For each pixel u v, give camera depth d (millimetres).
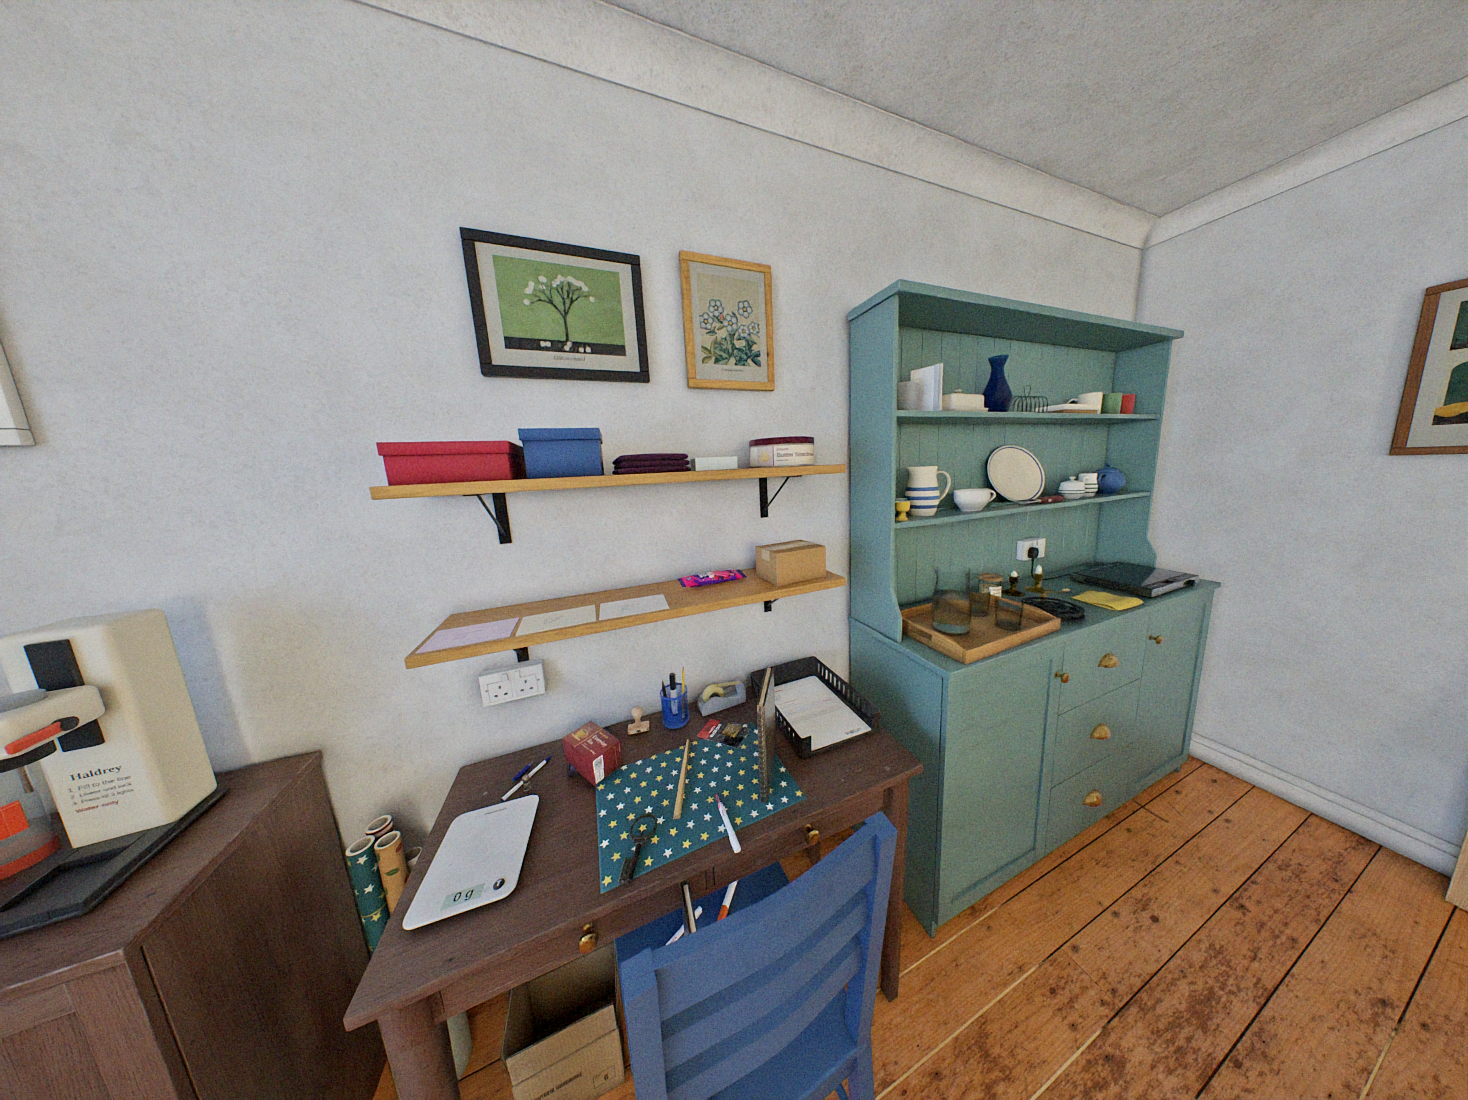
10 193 632
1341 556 1414
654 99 969
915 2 864
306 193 760
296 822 795
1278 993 1029
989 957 1131
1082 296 1703
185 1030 569
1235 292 1580
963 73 1029
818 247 1191
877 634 1260
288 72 730
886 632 1234
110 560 726
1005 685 1135
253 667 822
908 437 1383
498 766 975
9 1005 478
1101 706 1356
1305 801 1535
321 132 757
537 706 1053
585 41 882
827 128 1134
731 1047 519
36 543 690
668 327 1053
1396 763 1354
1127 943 1148
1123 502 1827
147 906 553
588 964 1052
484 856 726
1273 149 1346
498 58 844
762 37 920
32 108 630
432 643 773
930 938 1182
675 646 1184
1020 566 1731
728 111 1033
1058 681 1228
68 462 691
